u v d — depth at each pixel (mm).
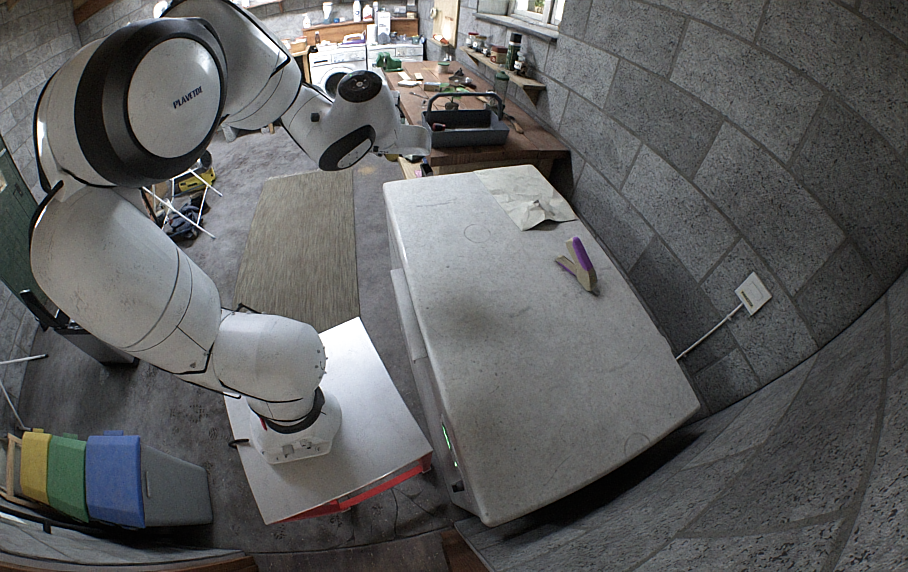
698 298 766
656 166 834
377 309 1685
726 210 624
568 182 1313
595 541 322
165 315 173
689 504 267
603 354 666
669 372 636
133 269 139
